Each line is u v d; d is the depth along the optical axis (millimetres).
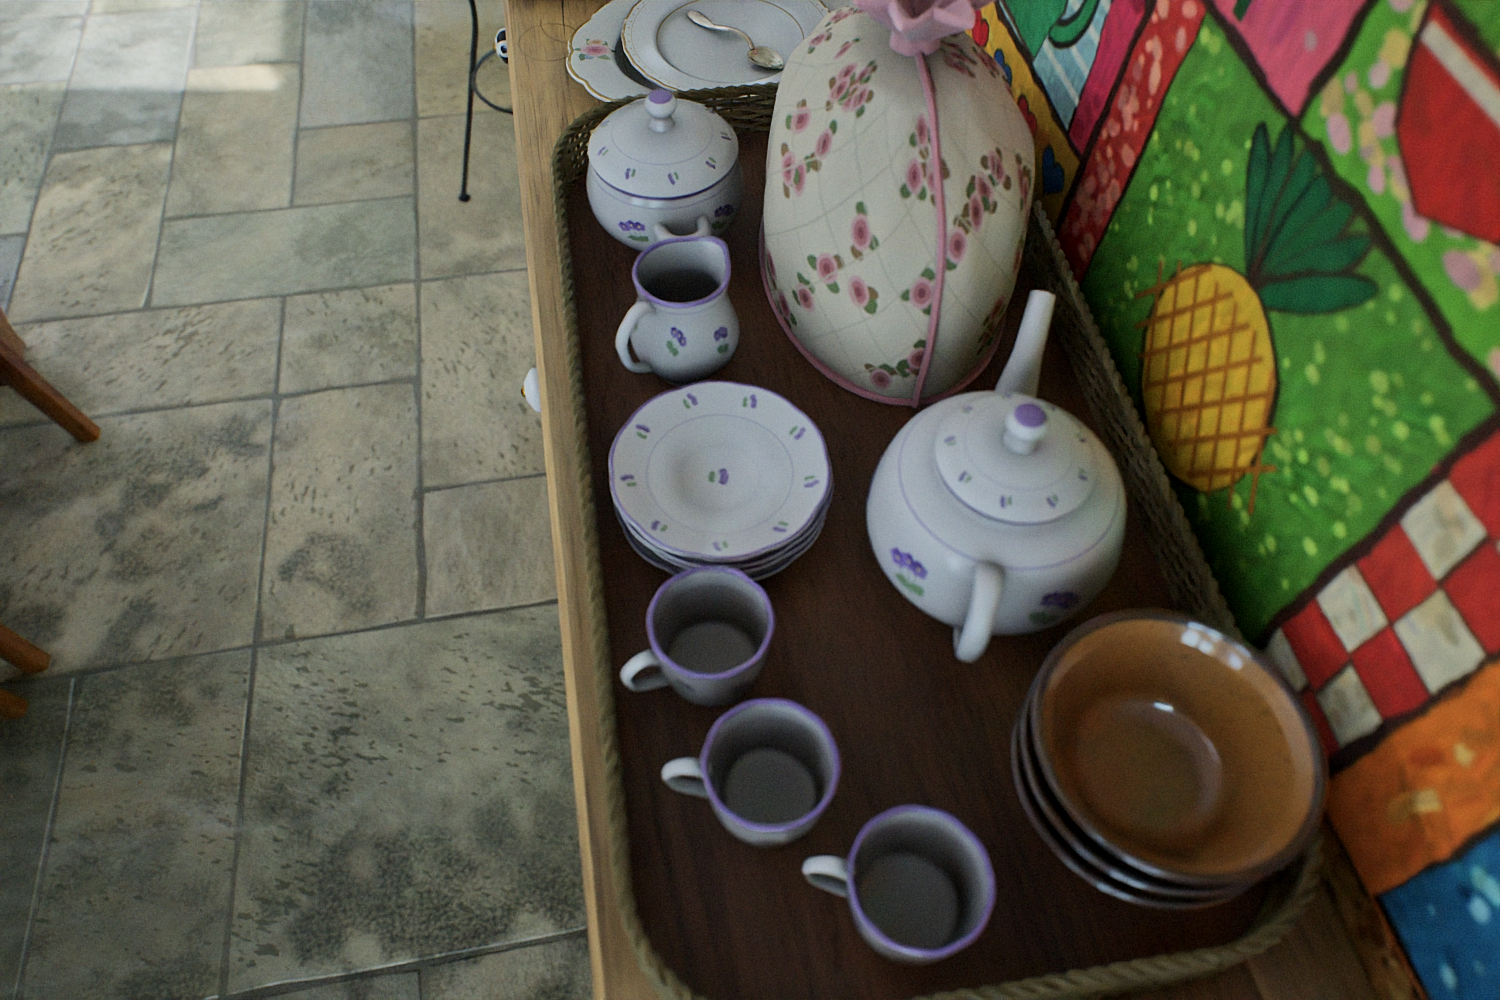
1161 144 572
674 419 591
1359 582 461
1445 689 421
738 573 514
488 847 1386
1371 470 447
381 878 1364
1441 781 428
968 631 472
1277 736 446
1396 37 413
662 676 521
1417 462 423
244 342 1865
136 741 1462
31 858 1375
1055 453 488
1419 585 429
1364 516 454
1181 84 549
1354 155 440
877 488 529
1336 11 442
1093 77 633
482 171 2122
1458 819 422
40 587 1592
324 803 1416
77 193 2070
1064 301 662
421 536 1650
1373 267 435
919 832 470
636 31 841
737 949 470
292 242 2004
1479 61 379
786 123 603
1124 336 627
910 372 615
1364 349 444
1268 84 486
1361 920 482
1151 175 584
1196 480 570
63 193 2069
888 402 638
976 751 521
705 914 478
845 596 568
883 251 560
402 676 1518
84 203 2055
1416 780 441
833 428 631
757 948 470
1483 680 403
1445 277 402
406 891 1355
